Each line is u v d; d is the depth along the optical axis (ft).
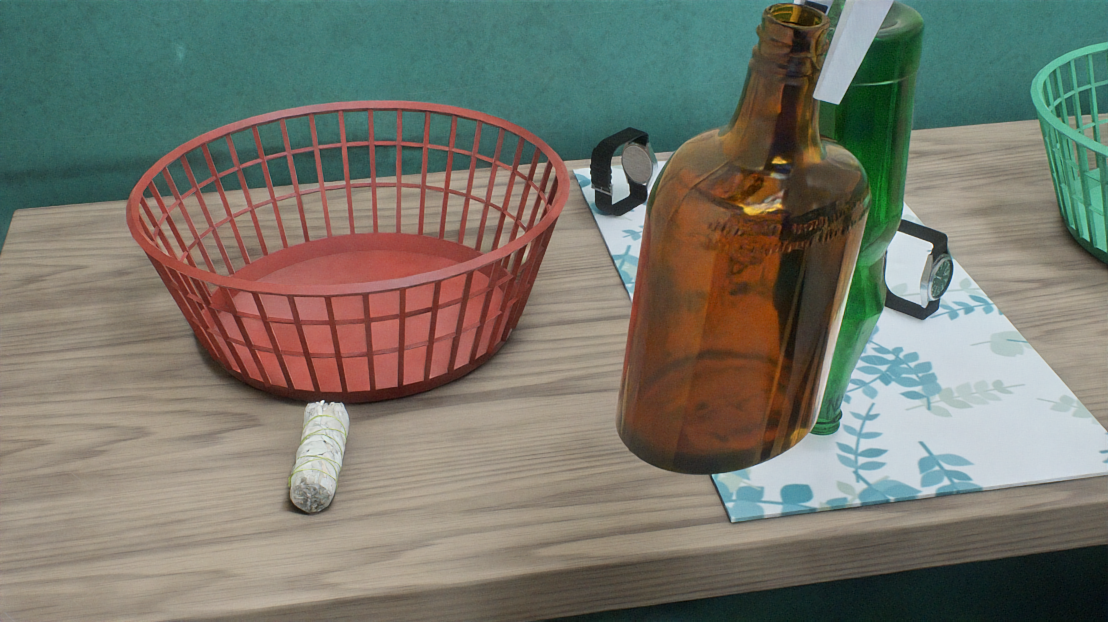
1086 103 4.994
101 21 4.277
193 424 3.393
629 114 4.715
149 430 3.374
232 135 4.515
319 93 4.499
